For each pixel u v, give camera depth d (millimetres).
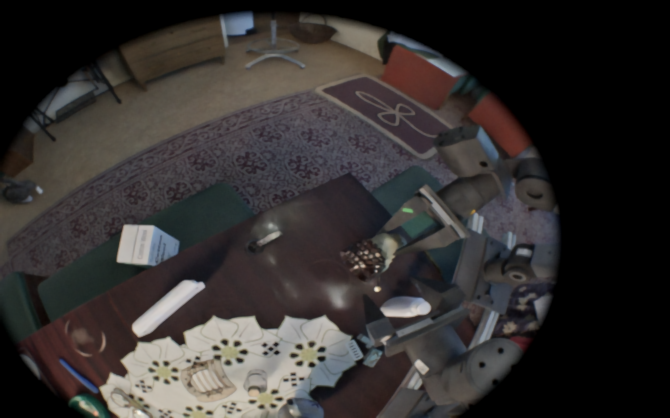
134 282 498
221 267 507
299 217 535
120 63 1330
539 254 296
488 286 445
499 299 440
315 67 1521
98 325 469
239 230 528
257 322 476
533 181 193
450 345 210
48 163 1308
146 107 1409
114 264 684
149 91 1466
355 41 1543
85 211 1187
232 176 1225
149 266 572
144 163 1261
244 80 1465
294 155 1258
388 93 1424
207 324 474
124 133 1343
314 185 1208
